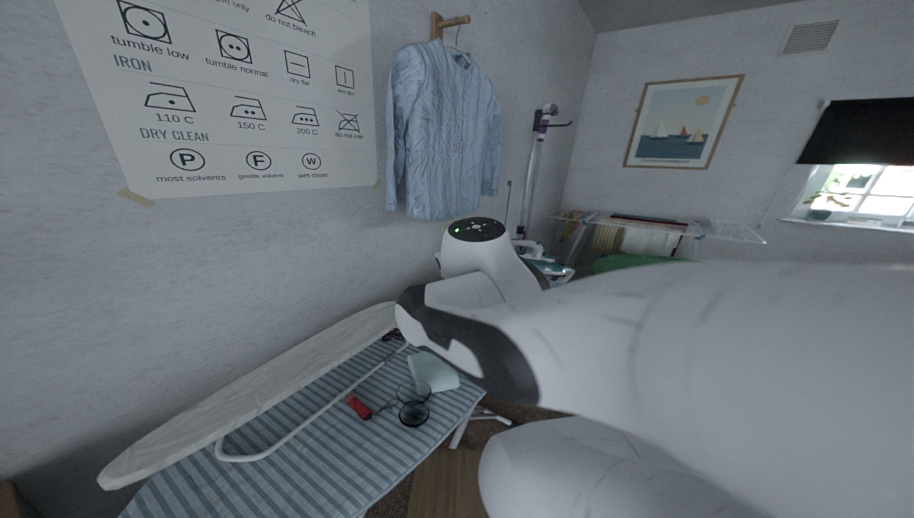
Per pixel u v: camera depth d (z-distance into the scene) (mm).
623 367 117
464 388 578
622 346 119
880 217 1766
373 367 627
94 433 518
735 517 170
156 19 440
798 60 1671
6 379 423
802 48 1644
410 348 693
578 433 278
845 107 1627
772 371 77
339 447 454
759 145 1864
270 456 438
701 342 94
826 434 66
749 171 1928
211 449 445
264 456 434
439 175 930
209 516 364
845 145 1674
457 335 200
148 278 517
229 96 534
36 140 388
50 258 424
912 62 1488
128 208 473
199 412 406
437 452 585
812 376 71
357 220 851
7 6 347
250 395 437
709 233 2147
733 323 90
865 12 1508
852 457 63
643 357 109
